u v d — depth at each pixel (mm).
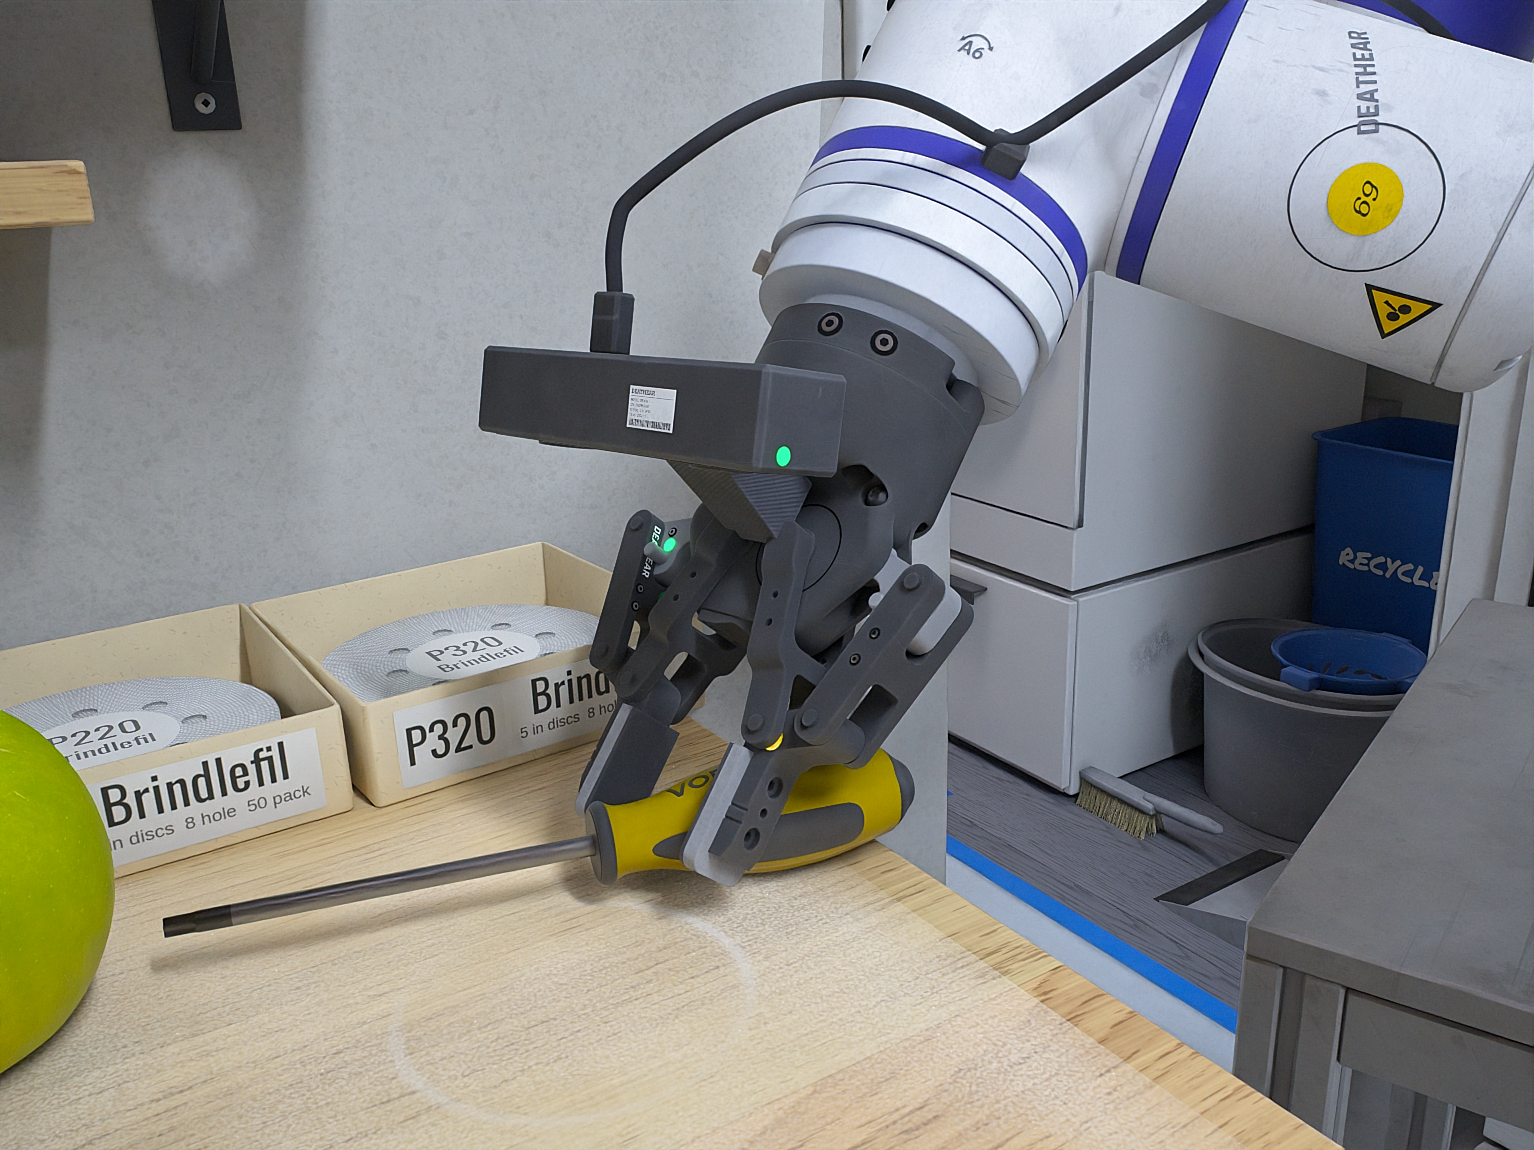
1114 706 2202
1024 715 2227
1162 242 422
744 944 377
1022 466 2109
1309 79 391
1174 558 2191
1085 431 2000
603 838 387
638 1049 336
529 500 639
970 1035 337
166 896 413
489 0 569
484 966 373
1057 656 2129
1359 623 2247
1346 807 622
